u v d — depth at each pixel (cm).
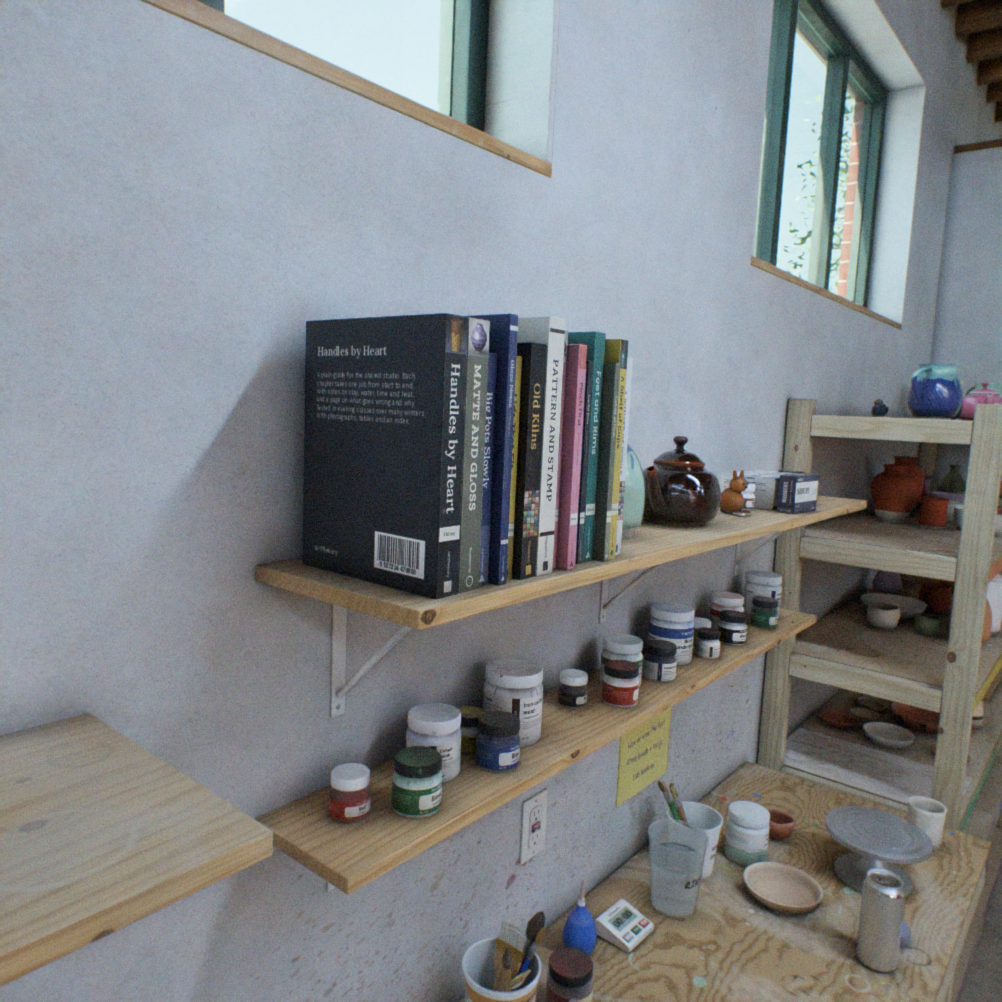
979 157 326.2
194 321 78.1
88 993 77.1
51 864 50.3
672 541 114.2
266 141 82.1
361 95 90.8
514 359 79.2
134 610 76.5
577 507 90.5
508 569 84.1
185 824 55.6
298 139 85.0
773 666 216.8
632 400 146.6
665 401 156.7
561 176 122.2
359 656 100.2
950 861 169.8
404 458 76.0
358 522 81.0
